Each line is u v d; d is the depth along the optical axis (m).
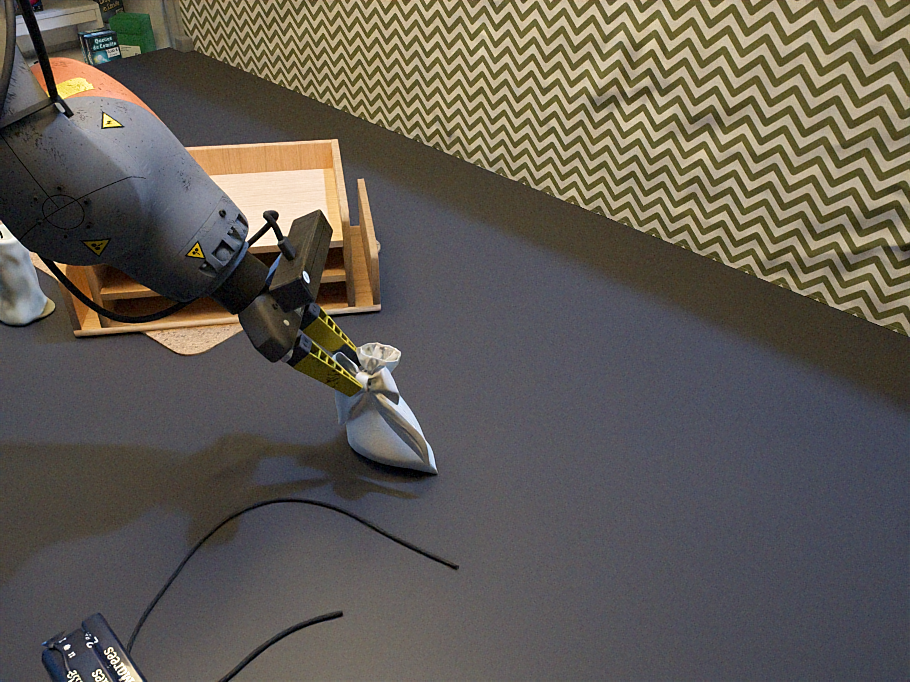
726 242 1.133
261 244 0.967
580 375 0.951
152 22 2.044
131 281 0.989
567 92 1.209
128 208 0.609
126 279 0.992
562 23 1.165
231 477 0.819
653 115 1.128
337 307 1.034
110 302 1.009
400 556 0.743
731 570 0.735
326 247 0.742
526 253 1.169
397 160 1.412
